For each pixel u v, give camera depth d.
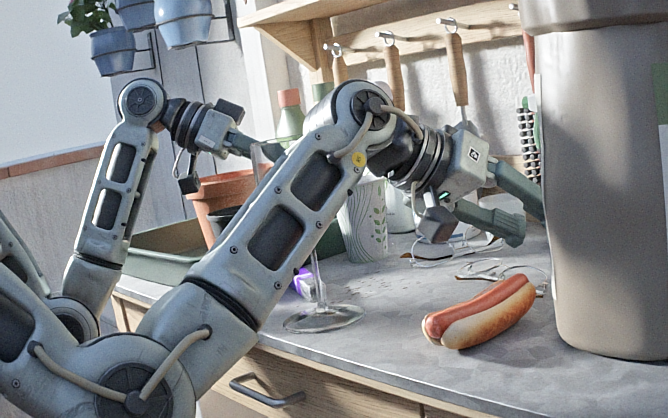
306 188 0.568
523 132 0.970
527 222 1.053
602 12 0.454
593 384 0.483
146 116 0.870
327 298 0.821
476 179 0.626
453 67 1.060
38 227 2.049
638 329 0.487
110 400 0.430
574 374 0.507
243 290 0.507
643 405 0.433
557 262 0.540
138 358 0.449
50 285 2.079
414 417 0.604
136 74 2.186
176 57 1.946
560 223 0.523
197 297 0.489
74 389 0.423
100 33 1.913
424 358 0.594
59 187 2.088
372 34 1.254
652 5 0.435
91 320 0.844
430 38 1.150
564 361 0.534
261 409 0.826
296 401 0.731
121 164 0.875
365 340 0.662
